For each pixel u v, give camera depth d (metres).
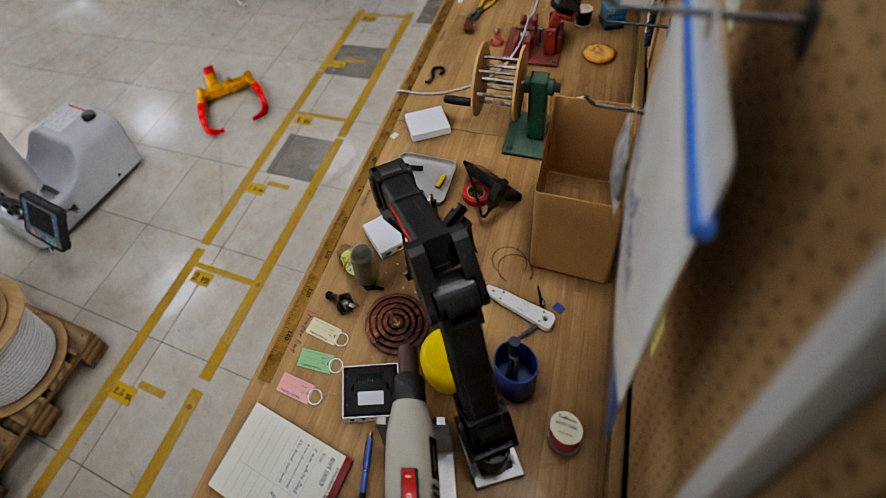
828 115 0.277
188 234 2.506
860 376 0.200
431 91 1.596
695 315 0.483
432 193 1.311
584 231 0.985
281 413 1.007
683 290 0.546
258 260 2.321
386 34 3.401
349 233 1.277
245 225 2.478
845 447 0.217
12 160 2.372
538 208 0.992
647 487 0.575
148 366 2.060
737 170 0.422
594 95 1.453
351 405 0.967
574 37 1.651
